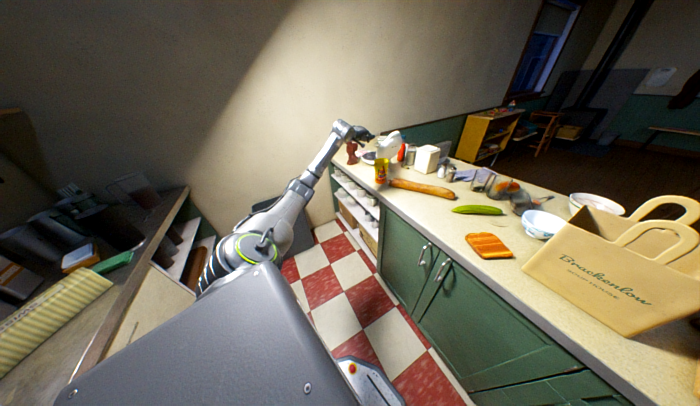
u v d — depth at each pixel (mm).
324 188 1780
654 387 265
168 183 1119
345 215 1814
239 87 1052
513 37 1974
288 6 968
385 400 703
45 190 841
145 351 122
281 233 355
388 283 1218
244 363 114
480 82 2100
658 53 2570
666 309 269
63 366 362
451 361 830
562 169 2645
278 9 954
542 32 2269
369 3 1146
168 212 896
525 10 1845
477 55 1851
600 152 3031
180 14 794
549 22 2244
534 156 3087
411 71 1570
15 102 666
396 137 923
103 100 806
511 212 664
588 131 3265
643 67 2737
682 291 250
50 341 406
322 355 118
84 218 554
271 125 1249
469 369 722
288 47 1067
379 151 955
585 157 2922
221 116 1081
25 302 503
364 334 1112
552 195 728
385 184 925
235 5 868
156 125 953
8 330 356
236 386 105
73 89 740
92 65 736
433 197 790
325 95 1323
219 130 1113
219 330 132
